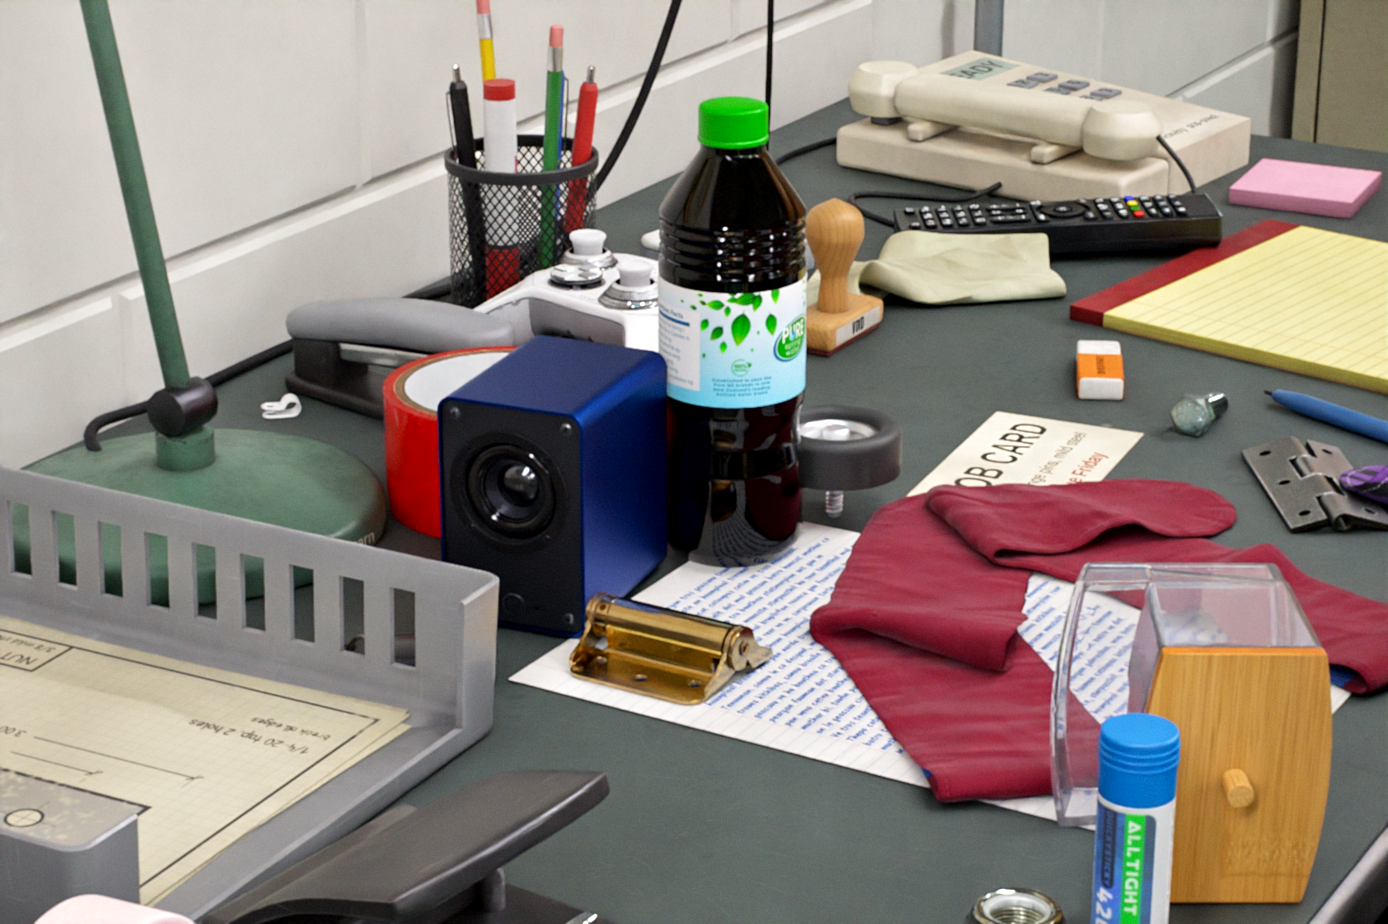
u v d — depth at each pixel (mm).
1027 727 1188
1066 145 1889
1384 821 1125
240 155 1581
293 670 1232
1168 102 1988
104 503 1258
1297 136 2924
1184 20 2701
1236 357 1614
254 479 1367
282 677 1231
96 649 1254
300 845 1082
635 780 1155
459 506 1274
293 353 1561
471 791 1011
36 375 1476
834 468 1366
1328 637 1267
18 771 1150
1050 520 1377
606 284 1549
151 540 1317
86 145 1477
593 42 1858
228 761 1158
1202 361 1610
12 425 1468
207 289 1578
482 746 1182
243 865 1084
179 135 1536
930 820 1125
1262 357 1604
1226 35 2798
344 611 1303
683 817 1127
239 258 1596
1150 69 2652
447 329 1478
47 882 976
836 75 2143
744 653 1229
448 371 1438
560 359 1302
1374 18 2849
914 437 1502
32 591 1291
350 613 1301
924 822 1124
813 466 1368
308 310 1545
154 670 1234
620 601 1251
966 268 1748
